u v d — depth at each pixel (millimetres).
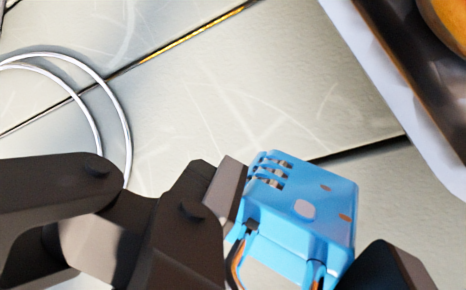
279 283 182
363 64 126
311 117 168
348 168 162
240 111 185
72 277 68
